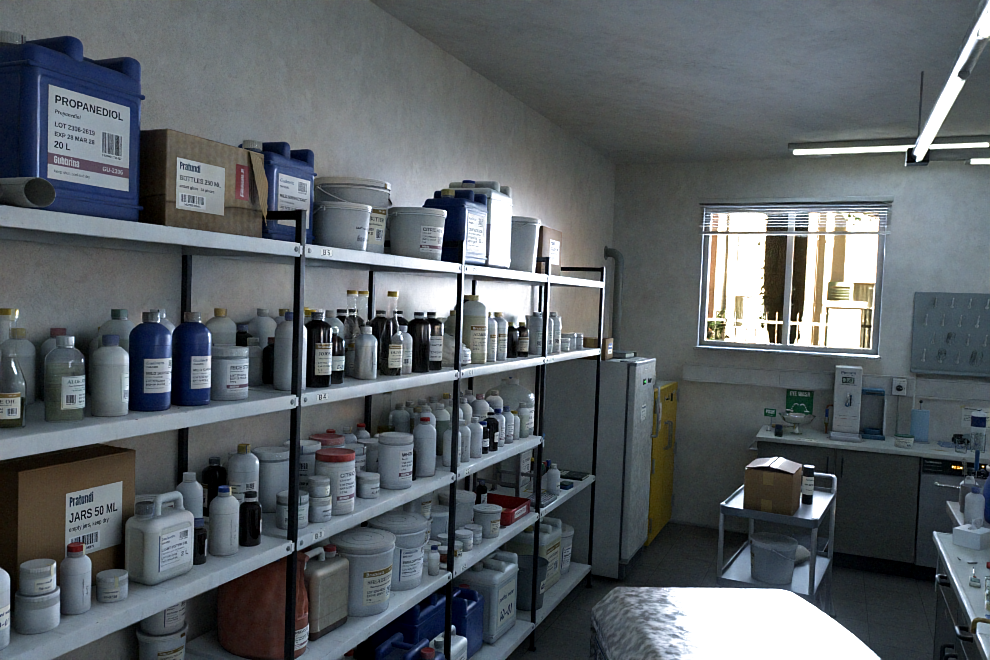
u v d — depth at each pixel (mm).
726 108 4833
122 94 1786
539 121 5153
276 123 2788
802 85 4279
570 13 3340
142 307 2294
